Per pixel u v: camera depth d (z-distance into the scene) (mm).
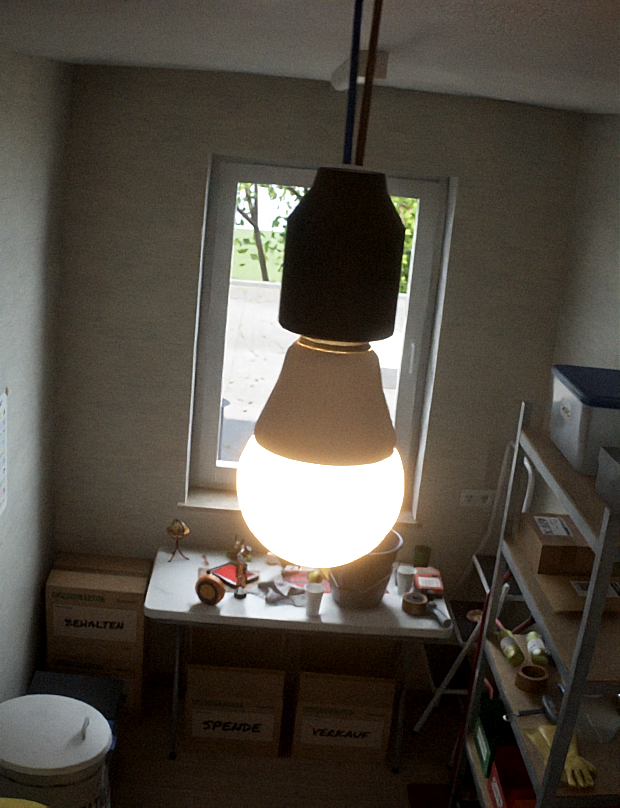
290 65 2926
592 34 1192
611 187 3585
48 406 4074
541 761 2586
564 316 4101
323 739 4099
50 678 3769
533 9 1046
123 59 3256
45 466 4099
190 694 4012
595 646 2507
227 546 4411
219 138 3935
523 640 3260
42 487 4064
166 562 4181
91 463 4287
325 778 4008
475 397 4263
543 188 4029
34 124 3331
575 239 4009
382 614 3921
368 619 3871
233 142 3941
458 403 4267
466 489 4366
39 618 4132
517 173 4009
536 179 4018
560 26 1164
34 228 3526
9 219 3156
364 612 3925
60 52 2930
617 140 3533
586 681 2339
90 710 3054
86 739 2890
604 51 1378
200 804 3754
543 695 2877
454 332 4183
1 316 3185
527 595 2823
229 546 4411
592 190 3813
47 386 4023
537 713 2806
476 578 4496
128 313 4115
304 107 3912
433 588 4084
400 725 4061
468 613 4210
